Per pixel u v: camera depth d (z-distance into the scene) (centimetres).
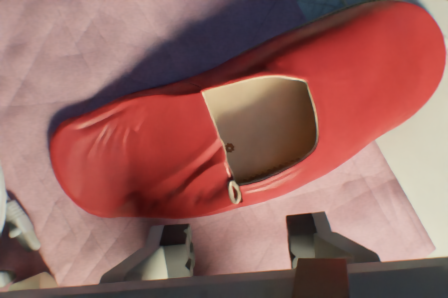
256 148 33.2
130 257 17.5
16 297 14.6
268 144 33.3
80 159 30.9
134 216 31.9
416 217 36.9
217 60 32.7
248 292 13.7
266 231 34.8
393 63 32.0
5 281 30.8
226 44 32.7
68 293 14.5
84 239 32.5
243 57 30.1
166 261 18.3
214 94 32.2
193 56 32.4
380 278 13.6
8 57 30.3
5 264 31.8
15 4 30.1
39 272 32.3
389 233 36.7
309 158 29.3
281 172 29.0
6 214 30.8
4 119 30.7
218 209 30.6
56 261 32.4
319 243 17.5
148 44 31.8
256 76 28.4
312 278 13.5
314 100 29.2
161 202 31.8
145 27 31.6
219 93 32.3
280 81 33.0
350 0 34.0
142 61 31.9
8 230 31.6
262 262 35.1
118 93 31.8
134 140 31.0
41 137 31.3
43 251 32.1
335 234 17.4
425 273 13.6
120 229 32.9
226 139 32.7
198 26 32.2
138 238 33.2
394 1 33.2
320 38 29.8
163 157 31.0
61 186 31.0
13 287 29.1
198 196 31.1
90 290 14.6
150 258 17.5
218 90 32.3
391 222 36.6
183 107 29.4
